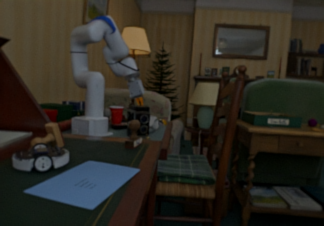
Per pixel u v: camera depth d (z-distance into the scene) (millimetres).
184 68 4494
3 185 349
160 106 1789
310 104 1752
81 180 386
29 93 717
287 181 1975
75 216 283
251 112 1699
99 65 2409
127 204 321
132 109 1035
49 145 586
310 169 1904
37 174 401
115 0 2804
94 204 313
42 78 1429
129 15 3573
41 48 1395
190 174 1124
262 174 1967
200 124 2058
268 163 1919
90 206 307
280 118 1476
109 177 405
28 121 719
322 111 1759
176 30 4434
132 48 2710
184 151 3476
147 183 395
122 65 1163
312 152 1382
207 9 4011
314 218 1775
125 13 3324
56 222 267
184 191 1074
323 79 4323
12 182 362
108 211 300
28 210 287
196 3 4015
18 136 623
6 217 269
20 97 713
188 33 4423
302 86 1725
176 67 4504
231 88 1236
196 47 4089
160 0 4400
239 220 1698
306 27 4253
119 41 1086
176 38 4449
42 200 315
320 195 1587
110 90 1870
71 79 1813
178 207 1834
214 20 4021
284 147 1383
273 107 1783
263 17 3956
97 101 1032
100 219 281
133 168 457
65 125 1069
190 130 2055
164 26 4443
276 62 4015
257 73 4057
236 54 4040
